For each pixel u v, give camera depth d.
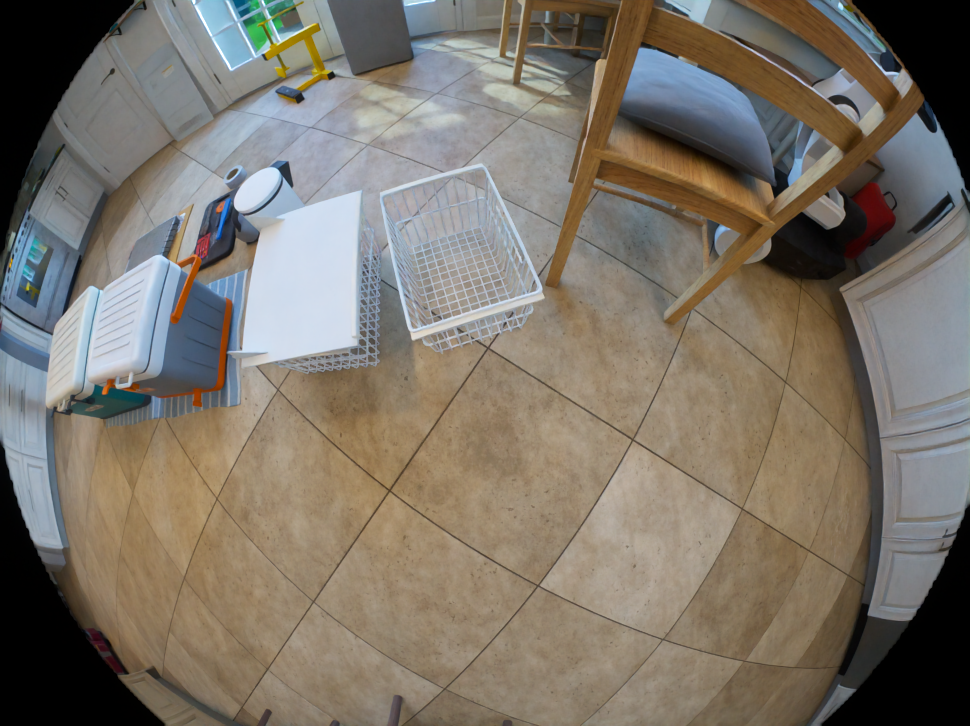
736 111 0.358
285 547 0.665
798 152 0.611
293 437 0.754
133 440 0.730
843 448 0.690
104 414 0.678
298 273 0.619
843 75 0.276
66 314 0.477
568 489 0.716
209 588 0.597
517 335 0.826
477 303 0.846
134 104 0.814
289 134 1.132
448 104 1.126
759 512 0.664
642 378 0.788
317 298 0.600
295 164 1.056
